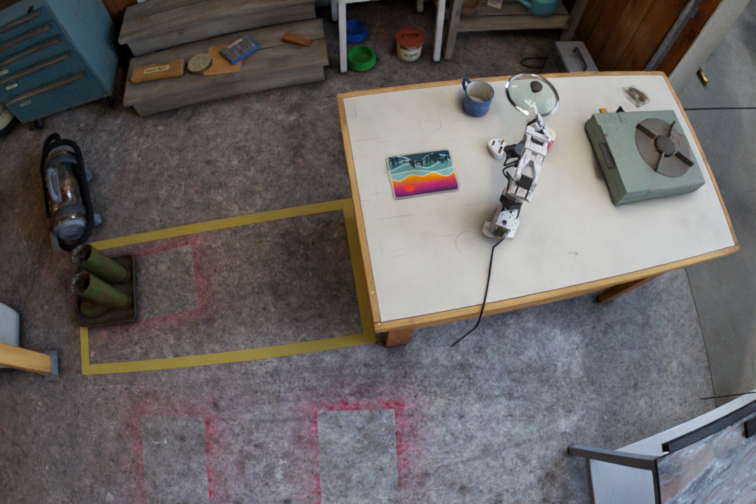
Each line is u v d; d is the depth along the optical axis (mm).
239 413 1836
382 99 1353
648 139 1232
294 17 2309
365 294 2019
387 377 1899
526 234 1211
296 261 2069
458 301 1150
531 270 1177
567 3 2459
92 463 1717
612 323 1970
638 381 1874
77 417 1789
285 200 2169
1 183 2218
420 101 1352
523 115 1340
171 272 2045
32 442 1722
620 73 1415
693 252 1194
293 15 2293
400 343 1907
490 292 1158
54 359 1852
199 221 2132
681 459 1067
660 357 1909
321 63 2247
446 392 1877
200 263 2062
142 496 1681
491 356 1928
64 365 1873
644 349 1924
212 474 1738
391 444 1802
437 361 1922
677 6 1535
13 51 1695
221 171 2223
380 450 1793
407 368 1912
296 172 2219
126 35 2115
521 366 1912
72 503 1632
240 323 1971
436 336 1959
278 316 1984
